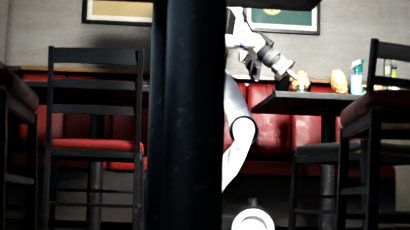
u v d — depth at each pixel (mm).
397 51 2829
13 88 1444
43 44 4775
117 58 3099
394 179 4440
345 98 3666
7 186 4210
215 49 957
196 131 937
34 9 4793
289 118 4771
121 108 3112
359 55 4977
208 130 942
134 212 3076
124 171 4286
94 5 4822
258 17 4922
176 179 936
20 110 1572
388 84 2818
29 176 1769
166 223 940
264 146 4707
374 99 1547
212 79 951
